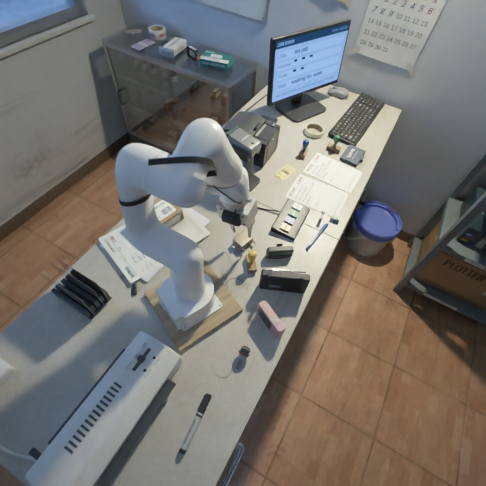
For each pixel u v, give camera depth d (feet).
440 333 6.105
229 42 6.040
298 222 3.576
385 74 5.085
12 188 6.369
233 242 3.371
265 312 2.779
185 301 2.650
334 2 4.732
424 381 5.562
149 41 6.193
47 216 7.079
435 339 6.027
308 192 3.925
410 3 4.290
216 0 5.569
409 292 6.585
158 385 2.380
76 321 2.808
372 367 5.646
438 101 4.977
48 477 1.989
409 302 6.450
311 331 5.960
